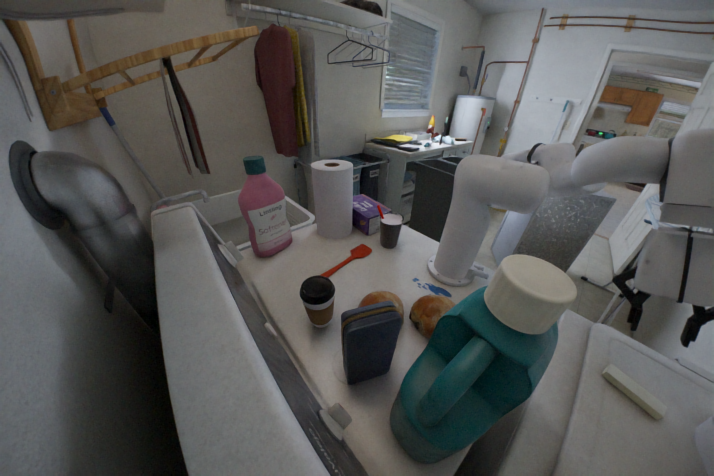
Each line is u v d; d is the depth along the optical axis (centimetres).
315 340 41.0
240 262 59.3
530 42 230.0
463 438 19.8
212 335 21.8
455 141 252.6
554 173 50.1
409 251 66.0
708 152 19.7
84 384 21.0
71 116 40.3
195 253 33.3
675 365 32.7
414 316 42.8
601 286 173.1
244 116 140.3
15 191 19.8
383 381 35.1
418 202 183.1
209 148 135.0
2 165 17.9
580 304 159.0
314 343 40.5
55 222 27.5
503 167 38.3
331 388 34.0
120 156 85.2
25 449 10.3
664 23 142.4
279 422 15.9
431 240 71.4
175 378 17.9
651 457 22.1
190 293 26.4
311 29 141.1
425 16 196.2
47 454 11.6
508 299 16.1
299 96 118.4
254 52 122.8
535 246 163.1
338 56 162.9
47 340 18.3
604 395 30.3
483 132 280.0
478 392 21.7
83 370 22.1
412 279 55.7
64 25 44.0
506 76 262.5
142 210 91.5
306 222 87.8
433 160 180.6
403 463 26.1
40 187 23.3
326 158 200.0
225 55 117.7
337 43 157.4
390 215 65.7
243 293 36.4
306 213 94.4
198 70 112.7
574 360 37.5
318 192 62.4
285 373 24.6
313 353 38.8
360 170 186.9
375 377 35.7
